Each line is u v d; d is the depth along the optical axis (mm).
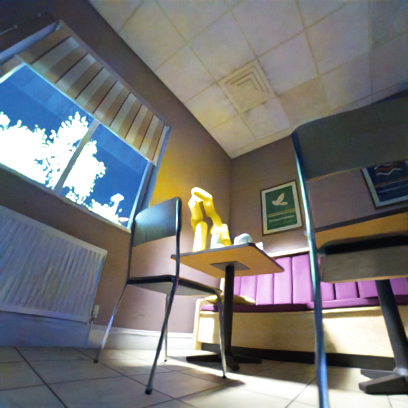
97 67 1788
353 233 987
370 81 2236
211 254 1415
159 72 2463
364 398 646
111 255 1493
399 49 1911
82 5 1744
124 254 1588
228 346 1307
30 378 563
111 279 1440
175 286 833
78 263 1196
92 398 501
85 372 697
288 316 1500
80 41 1669
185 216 2323
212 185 2972
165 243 1980
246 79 2496
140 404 508
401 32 1792
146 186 2140
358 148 499
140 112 2161
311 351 1281
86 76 1662
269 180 3007
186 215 2341
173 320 1801
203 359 1251
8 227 937
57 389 520
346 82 2293
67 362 778
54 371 651
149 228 1099
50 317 1048
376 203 1932
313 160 560
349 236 1021
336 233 1001
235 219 3060
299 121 2914
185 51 2218
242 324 1689
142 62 2326
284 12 1786
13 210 1030
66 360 802
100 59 1813
